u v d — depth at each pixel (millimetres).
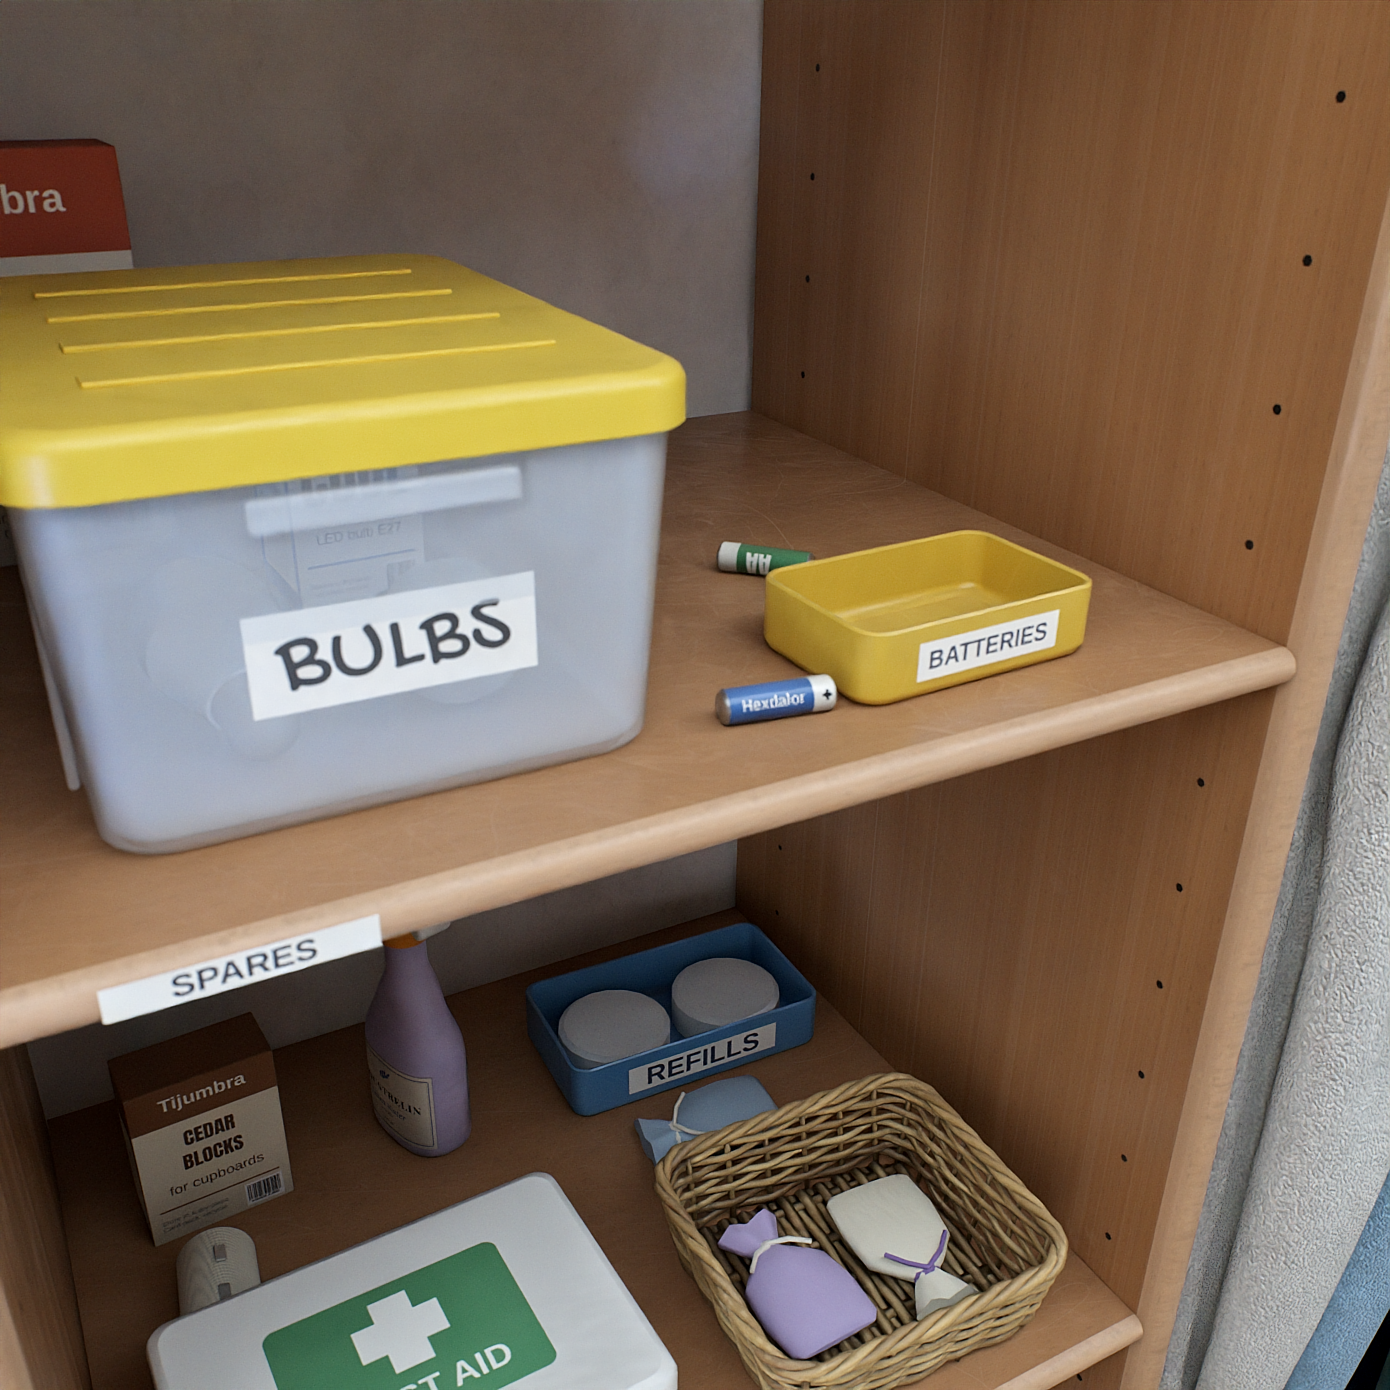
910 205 805
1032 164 712
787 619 600
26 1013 397
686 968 1080
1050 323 724
